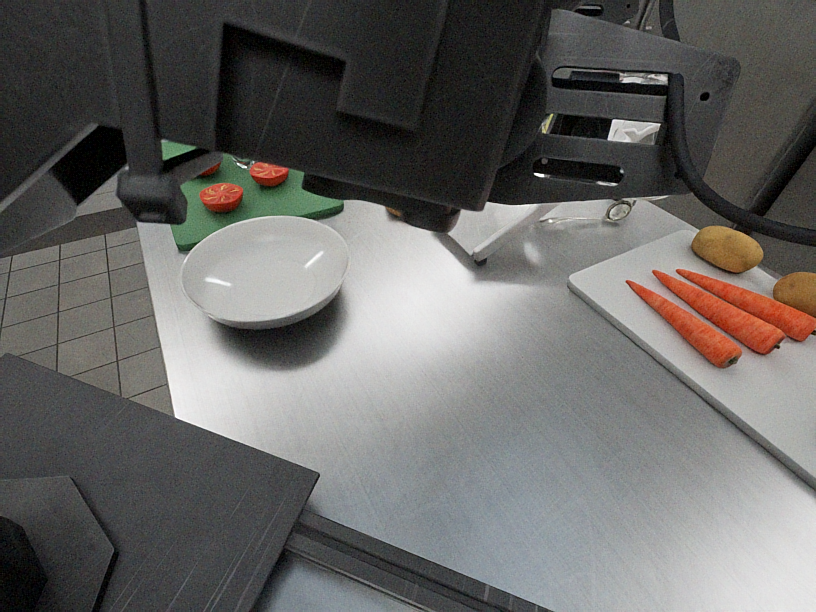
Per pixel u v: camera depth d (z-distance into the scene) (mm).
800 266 1659
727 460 426
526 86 121
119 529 333
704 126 138
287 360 502
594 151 150
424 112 55
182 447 382
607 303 568
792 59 1375
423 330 542
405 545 363
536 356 516
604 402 471
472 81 54
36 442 382
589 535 372
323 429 439
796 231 113
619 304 567
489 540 367
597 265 626
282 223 634
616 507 390
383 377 488
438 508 385
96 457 374
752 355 509
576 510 387
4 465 366
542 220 717
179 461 373
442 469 411
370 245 669
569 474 411
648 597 340
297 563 351
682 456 428
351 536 339
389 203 62
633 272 617
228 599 302
